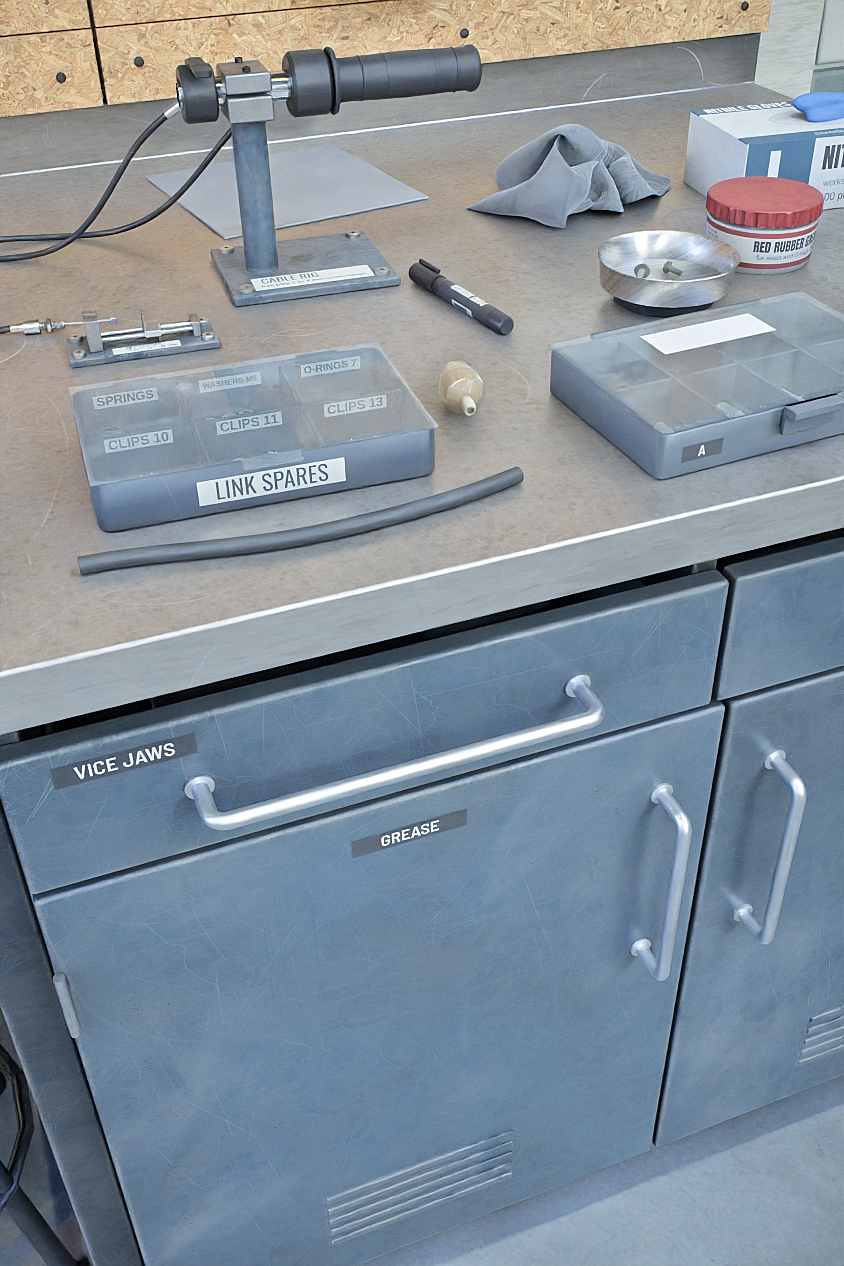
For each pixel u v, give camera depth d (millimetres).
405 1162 1108
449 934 945
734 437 776
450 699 805
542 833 917
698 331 862
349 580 691
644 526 734
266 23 1293
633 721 883
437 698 800
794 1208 1325
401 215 1177
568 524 734
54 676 643
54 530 739
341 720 781
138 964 839
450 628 945
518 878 937
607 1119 1199
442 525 735
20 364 926
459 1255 1291
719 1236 1302
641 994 1094
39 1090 908
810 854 1065
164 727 733
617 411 791
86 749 721
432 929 934
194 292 1033
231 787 779
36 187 1266
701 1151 1379
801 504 771
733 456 784
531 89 1453
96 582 694
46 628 660
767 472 778
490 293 1020
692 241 1020
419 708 799
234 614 667
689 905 1042
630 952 1049
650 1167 1365
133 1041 881
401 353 929
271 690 754
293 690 755
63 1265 1244
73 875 772
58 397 881
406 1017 985
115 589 688
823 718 963
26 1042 874
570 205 1122
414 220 1165
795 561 856
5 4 1198
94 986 835
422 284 1023
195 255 1102
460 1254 1292
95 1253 1051
